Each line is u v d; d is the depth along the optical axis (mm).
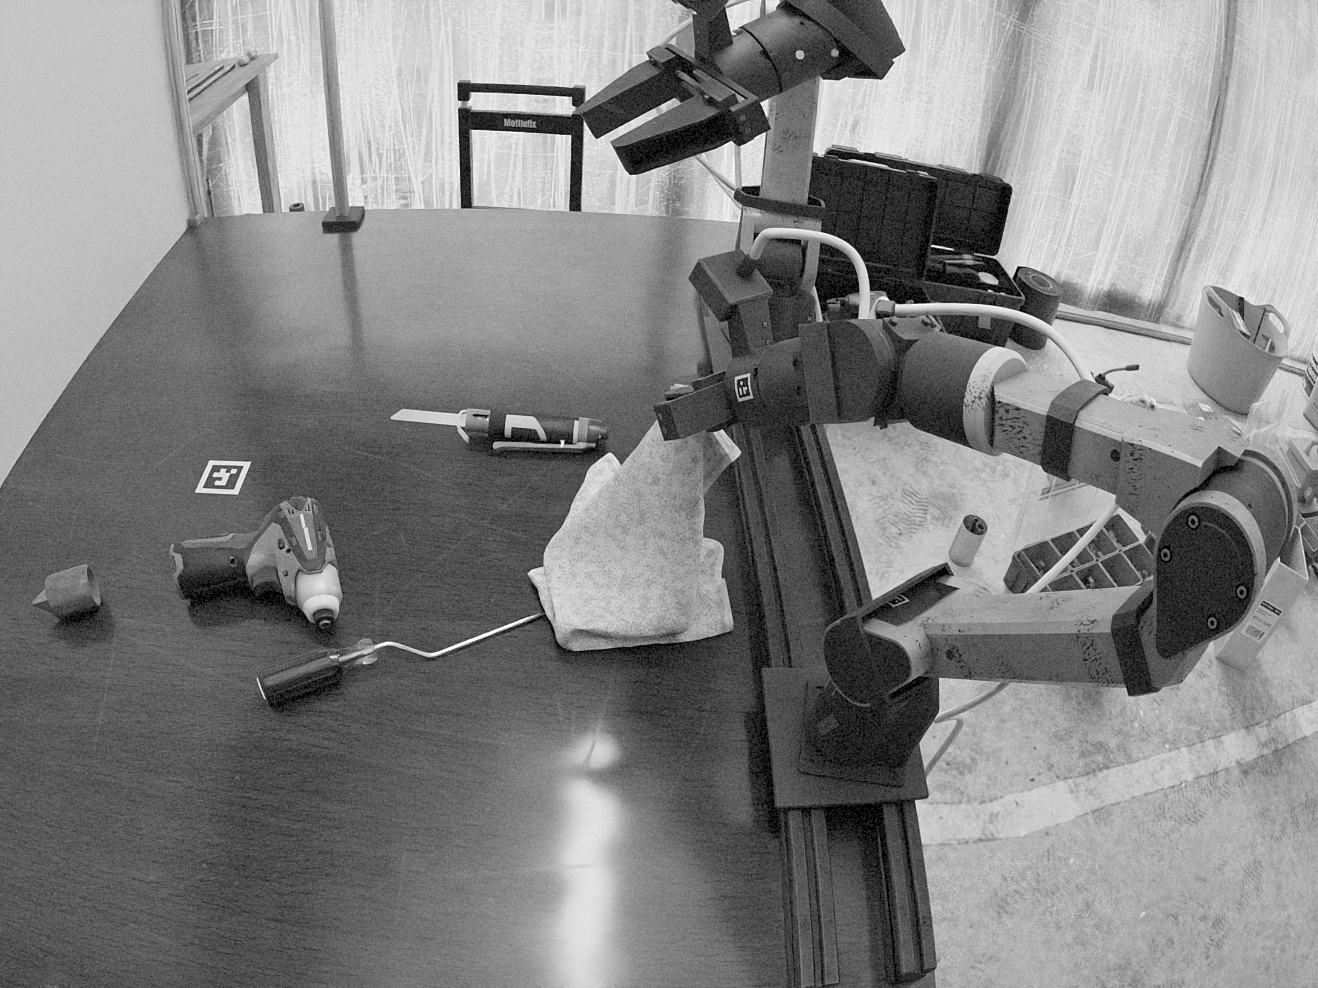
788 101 813
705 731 667
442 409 974
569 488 879
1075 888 1176
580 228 1321
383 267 1226
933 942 482
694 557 698
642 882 569
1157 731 1406
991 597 464
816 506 842
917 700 540
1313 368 2368
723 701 688
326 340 1082
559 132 2235
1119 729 1428
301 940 527
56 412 980
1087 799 1317
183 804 604
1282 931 903
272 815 604
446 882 570
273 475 891
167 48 1154
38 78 823
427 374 1024
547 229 1317
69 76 895
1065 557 512
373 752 652
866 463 2068
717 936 533
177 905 537
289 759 643
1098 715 1463
